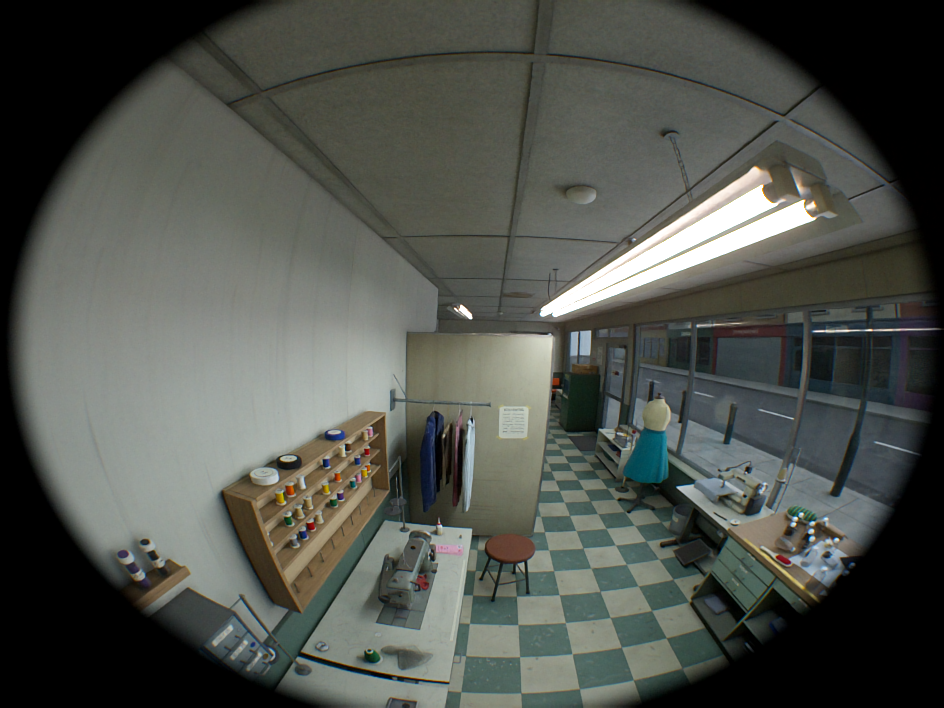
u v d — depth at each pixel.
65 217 0.167
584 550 2.064
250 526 0.520
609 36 0.272
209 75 0.274
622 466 3.432
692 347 2.868
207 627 0.212
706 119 0.446
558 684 0.656
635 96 0.438
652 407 2.734
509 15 0.252
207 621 0.228
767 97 0.286
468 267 2.330
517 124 0.619
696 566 1.534
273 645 0.374
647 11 0.182
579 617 1.240
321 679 0.376
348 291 1.287
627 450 3.427
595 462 4.175
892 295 0.656
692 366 2.863
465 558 1.304
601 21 0.236
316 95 0.453
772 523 1.027
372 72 0.405
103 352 0.287
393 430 1.975
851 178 0.384
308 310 0.986
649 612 1.156
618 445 3.608
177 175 0.368
